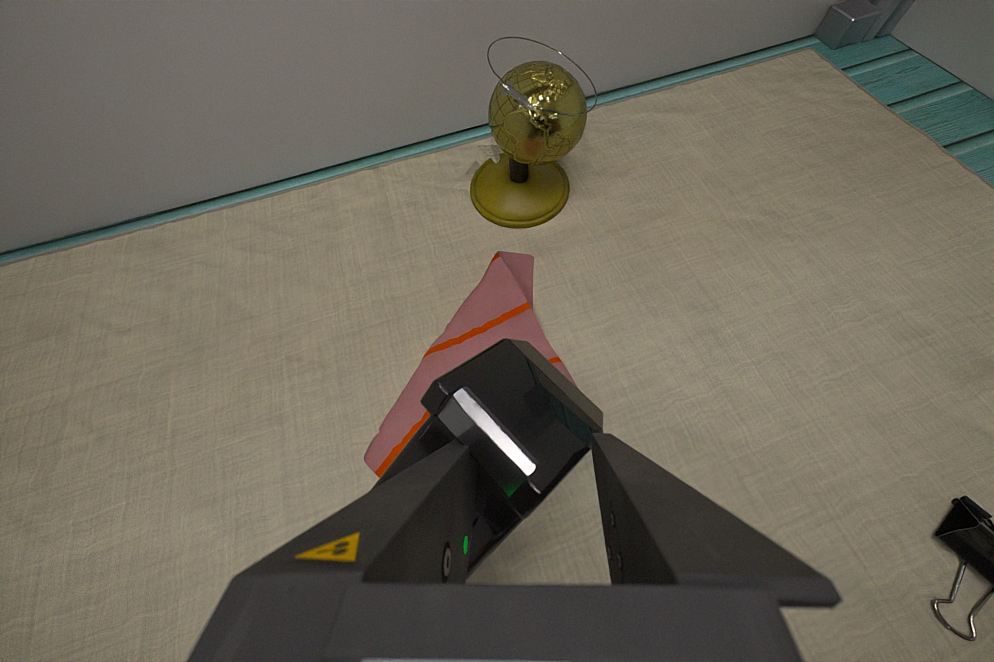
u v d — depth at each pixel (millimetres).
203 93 346
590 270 364
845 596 244
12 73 298
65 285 380
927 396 298
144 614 255
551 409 155
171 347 344
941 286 341
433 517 90
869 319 329
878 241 365
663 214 389
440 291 357
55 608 259
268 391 321
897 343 318
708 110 462
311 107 385
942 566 249
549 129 299
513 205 389
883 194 391
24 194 367
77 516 284
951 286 341
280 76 354
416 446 164
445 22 363
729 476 277
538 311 346
